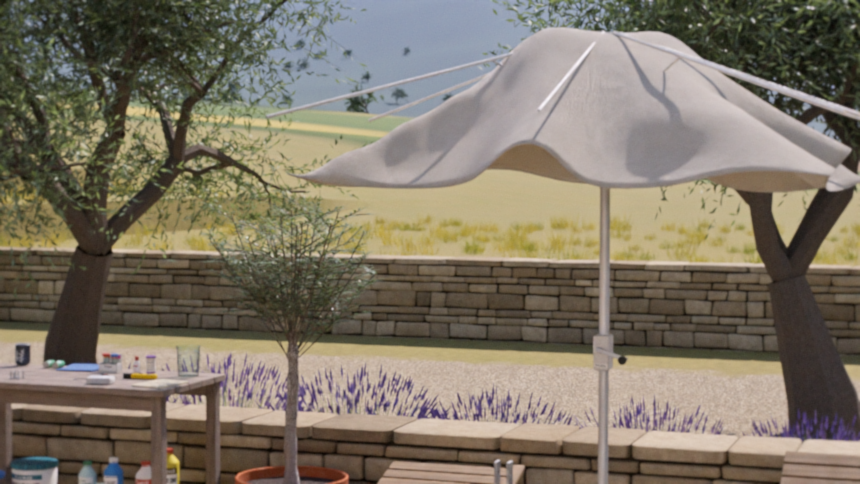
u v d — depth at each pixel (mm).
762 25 10144
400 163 5510
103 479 7875
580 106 5448
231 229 42375
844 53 10398
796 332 11025
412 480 7027
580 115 5412
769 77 10457
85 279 13297
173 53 12610
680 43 6002
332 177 5445
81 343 13457
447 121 5619
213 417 7411
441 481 7009
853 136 10903
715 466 6945
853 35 11189
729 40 10900
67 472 7943
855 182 6419
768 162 4966
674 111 5336
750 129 5157
